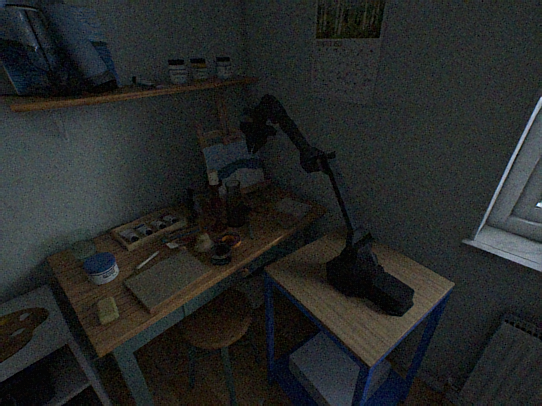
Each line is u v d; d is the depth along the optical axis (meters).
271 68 1.388
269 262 2.060
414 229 1.176
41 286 1.166
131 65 1.125
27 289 1.151
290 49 1.272
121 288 0.989
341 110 1.208
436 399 1.372
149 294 0.941
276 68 1.366
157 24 1.140
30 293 1.136
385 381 1.292
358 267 0.923
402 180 1.134
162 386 1.424
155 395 1.390
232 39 1.392
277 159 1.599
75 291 0.980
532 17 0.748
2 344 0.951
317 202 1.506
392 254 1.102
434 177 1.044
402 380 1.296
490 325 1.107
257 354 1.473
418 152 1.051
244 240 1.218
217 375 1.466
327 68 1.176
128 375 0.939
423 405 1.349
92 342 0.817
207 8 1.256
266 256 1.281
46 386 1.084
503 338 1.003
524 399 1.044
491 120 0.871
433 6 0.869
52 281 1.203
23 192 1.030
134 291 0.953
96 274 0.978
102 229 1.271
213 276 1.036
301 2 1.155
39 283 1.172
